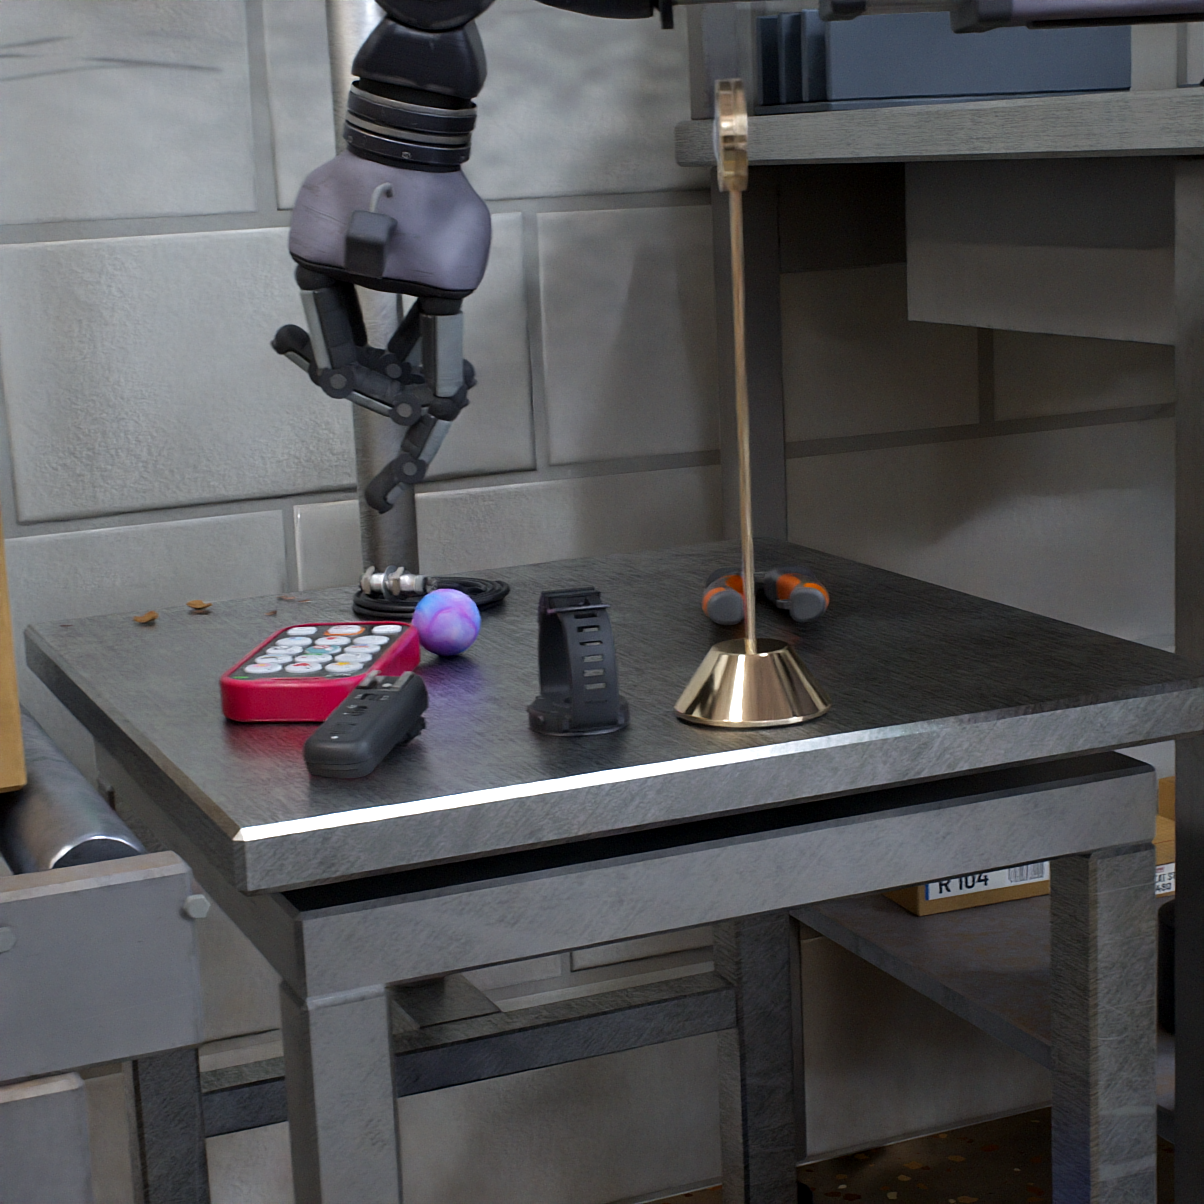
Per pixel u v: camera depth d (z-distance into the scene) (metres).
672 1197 1.970
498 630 1.295
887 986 2.028
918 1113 2.062
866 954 1.712
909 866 1.093
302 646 1.178
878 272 1.917
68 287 1.653
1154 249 1.395
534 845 0.982
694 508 1.881
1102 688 1.099
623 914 1.036
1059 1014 1.179
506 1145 1.901
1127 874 1.146
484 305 1.781
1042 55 1.714
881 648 1.206
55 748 1.091
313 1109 0.991
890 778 1.046
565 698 1.075
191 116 1.671
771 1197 1.569
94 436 1.677
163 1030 0.916
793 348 1.896
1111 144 1.287
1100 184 1.438
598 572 1.458
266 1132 1.814
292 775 1.008
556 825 0.982
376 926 0.989
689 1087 1.964
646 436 1.854
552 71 1.775
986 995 1.583
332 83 1.462
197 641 1.301
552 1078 1.909
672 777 1.001
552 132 1.783
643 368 1.844
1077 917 1.154
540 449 1.821
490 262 1.778
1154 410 2.050
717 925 1.554
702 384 1.867
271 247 1.708
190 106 1.670
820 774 1.031
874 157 1.526
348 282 1.114
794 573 1.302
